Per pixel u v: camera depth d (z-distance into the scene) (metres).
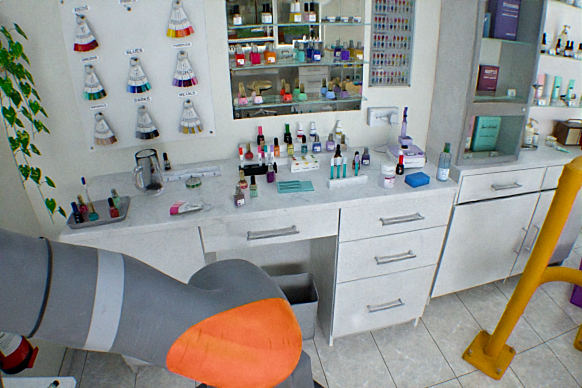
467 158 1.586
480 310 1.848
